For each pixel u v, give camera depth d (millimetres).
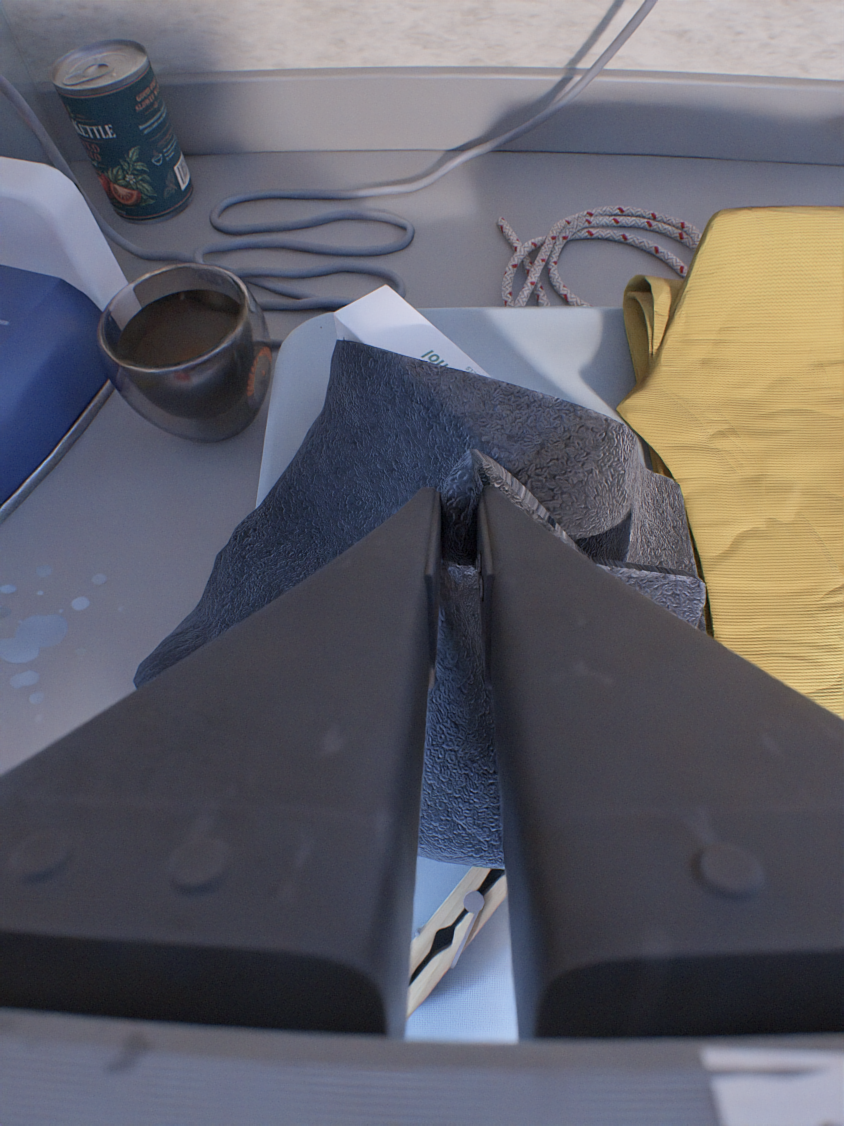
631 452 167
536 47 432
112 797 50
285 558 221
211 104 463
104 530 349
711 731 57
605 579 92
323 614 83
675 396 239
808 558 218
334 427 210
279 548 223
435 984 164
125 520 351
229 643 76
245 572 221
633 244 437
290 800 50
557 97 451
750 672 67
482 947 178
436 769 151
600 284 423
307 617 83
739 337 238
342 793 51
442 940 179
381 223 456
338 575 96
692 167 482
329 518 220
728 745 55
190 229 460
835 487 227
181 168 449
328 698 64
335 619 82
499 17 415
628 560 196
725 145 475
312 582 94
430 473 185
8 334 333
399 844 53
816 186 471
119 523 351
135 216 456
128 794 51
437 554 121
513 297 419
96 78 383
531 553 103
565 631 77
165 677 69
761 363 239
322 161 492
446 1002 172
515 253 421
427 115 468
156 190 442
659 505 213
